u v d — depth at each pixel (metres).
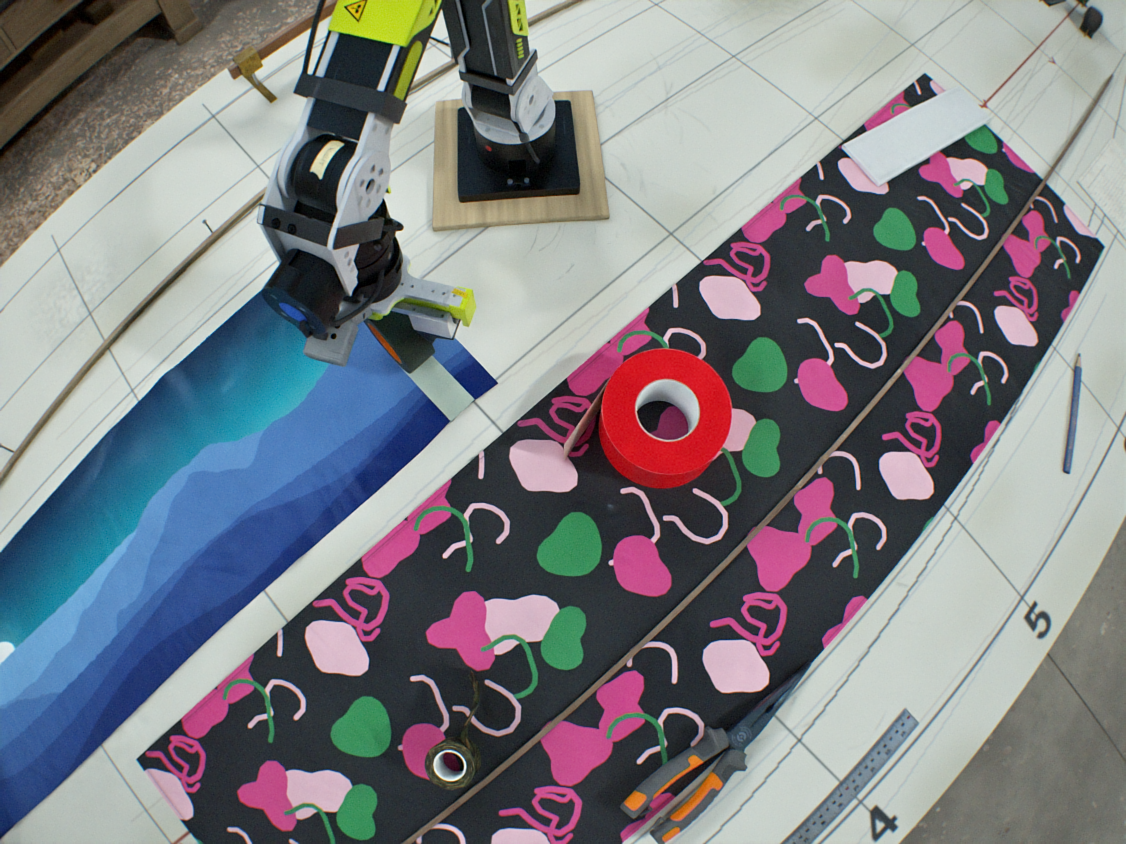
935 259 0.830
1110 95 0.957
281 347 0.804
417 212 0.855
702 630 0.706
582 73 0.920
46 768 0.649
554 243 0.838
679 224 0.845
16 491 0.756
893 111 0.904
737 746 0.657
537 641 0.706
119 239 0.860
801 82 0.920
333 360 0.588
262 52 0.880
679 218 0.848
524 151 0.798
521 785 0.663
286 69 0.940
